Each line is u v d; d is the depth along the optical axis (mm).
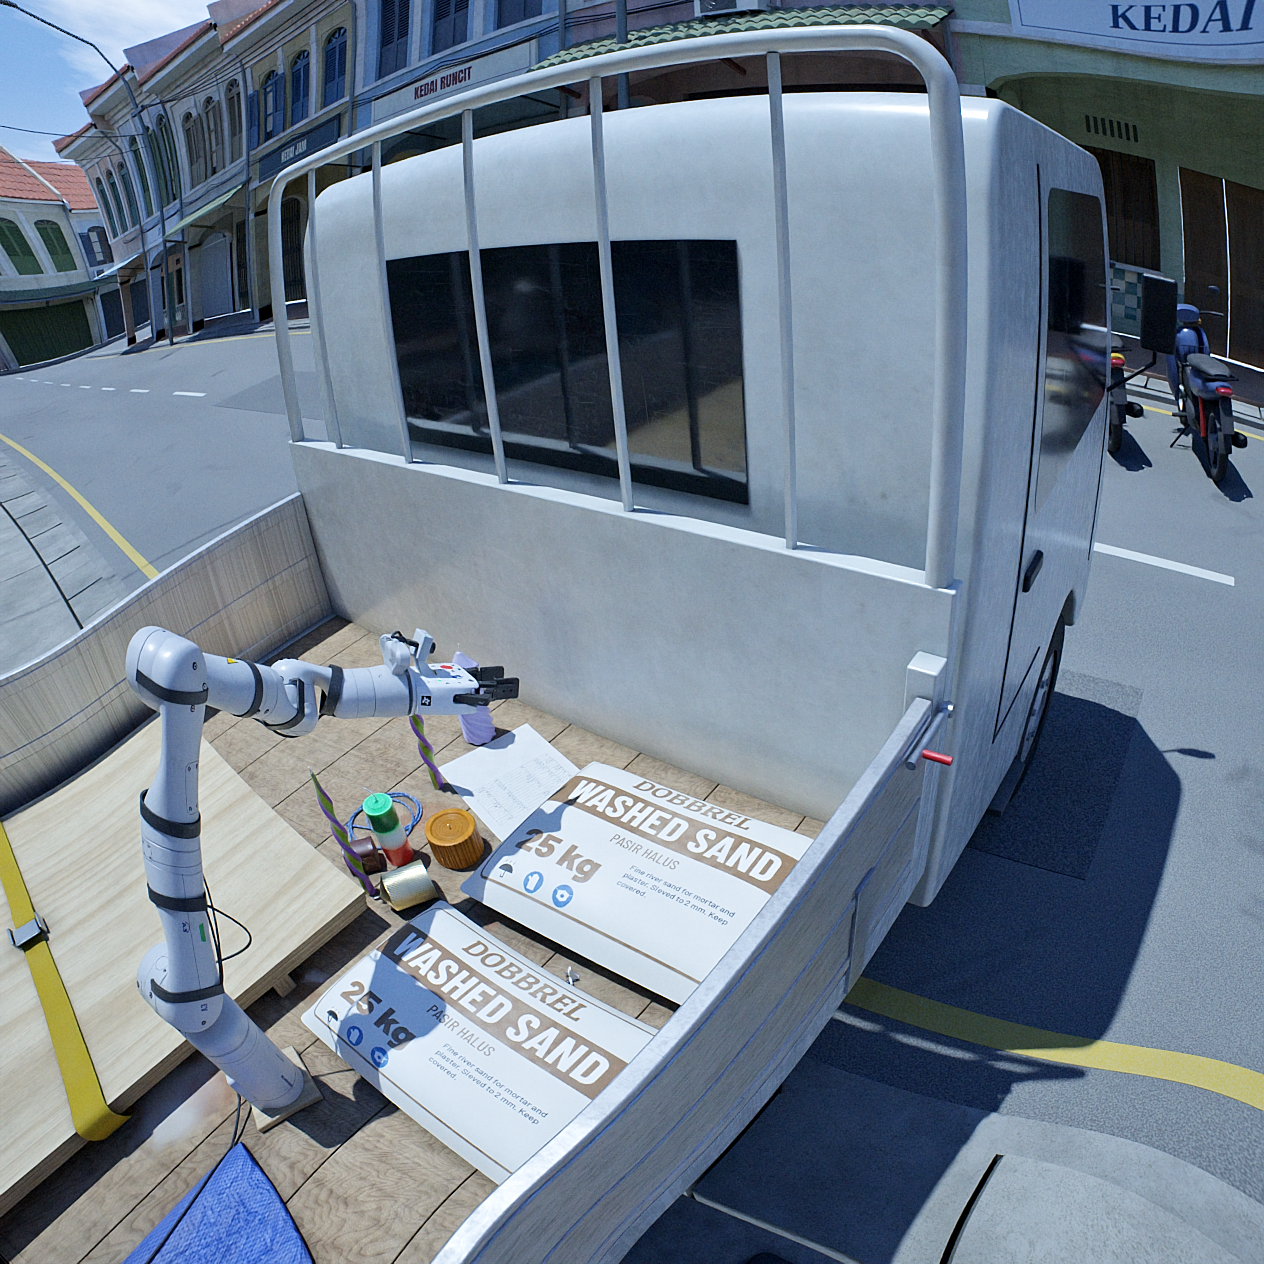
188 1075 820
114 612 1423
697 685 1407
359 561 1879
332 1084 853
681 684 1427
